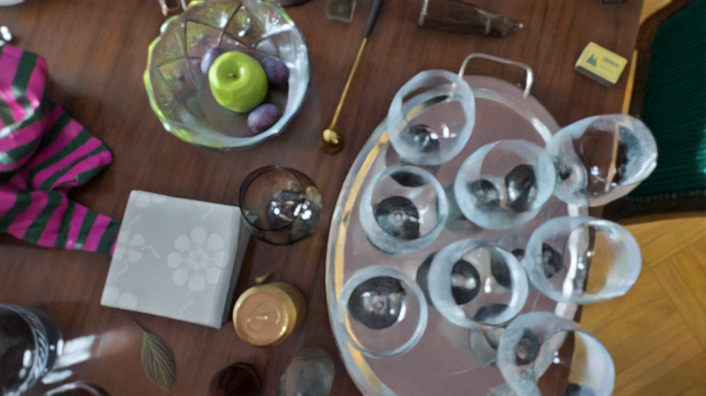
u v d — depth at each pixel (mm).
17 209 553
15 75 563
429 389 576
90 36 663
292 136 635
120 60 656
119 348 592
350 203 612
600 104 637
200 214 564
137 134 638
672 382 1302
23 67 569
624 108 1435
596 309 1337
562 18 659
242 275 605
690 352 1315
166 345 591
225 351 590
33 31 665
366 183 619
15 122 610
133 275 556
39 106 571
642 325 1328
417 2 665
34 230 589
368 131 635
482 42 654
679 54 755
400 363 581
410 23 660
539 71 646
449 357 581
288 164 629
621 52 649
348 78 620
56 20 668
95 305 601
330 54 654
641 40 895
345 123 637
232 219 562
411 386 576
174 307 549
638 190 766
